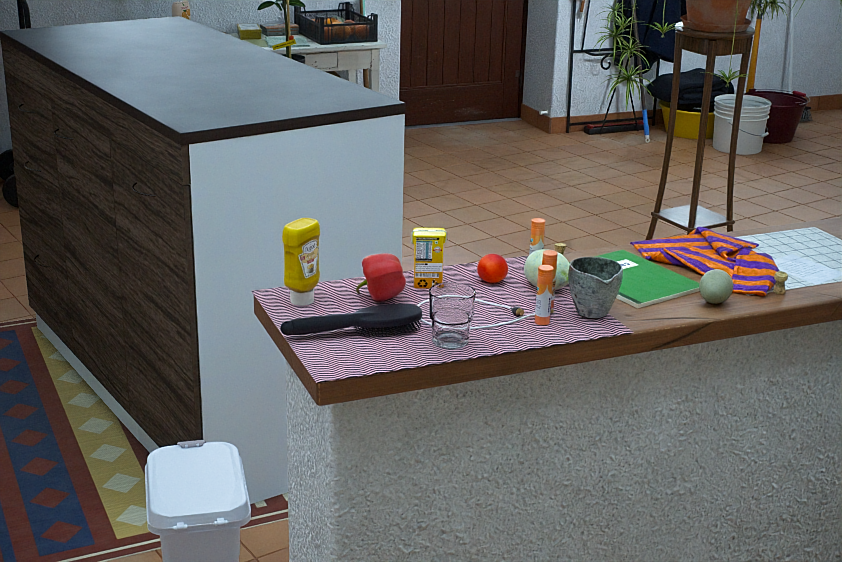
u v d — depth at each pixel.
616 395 2.130
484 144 6.749
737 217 5.673
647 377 2.142
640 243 2.419
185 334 3.038
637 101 7.155
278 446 3.279
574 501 2.183
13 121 3.987
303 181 3.045
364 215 3.187
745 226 5.556
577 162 6.461
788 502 2.403
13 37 3.816
